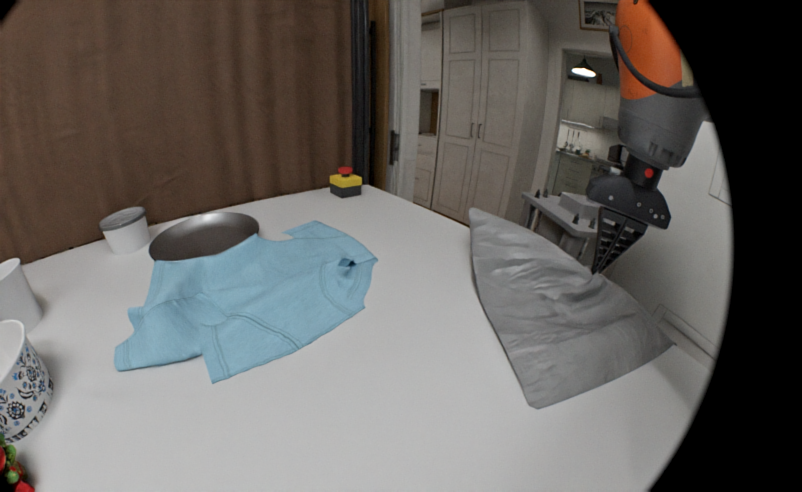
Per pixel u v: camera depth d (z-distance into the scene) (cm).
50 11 24.2
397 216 62.3
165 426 18.9
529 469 14.1
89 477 12.2
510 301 33.2
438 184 275.6
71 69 35.3
